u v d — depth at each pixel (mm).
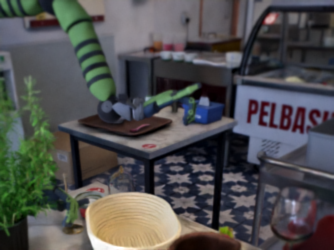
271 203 2804
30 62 3236
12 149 3022
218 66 3120
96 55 1174
